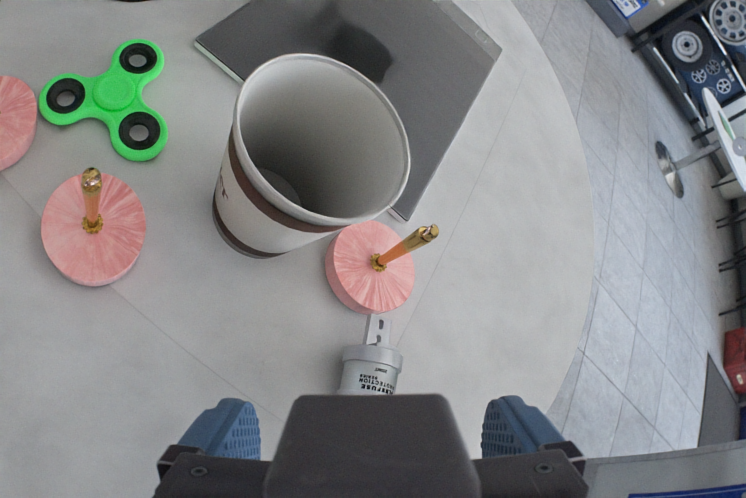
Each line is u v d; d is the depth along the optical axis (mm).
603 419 1475
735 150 2164
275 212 163
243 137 203
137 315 187
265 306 221
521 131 387
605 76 2528
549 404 301
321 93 197
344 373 216
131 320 185
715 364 2268
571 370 1452
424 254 284
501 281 312
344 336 238
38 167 179
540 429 124
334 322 238
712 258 2723
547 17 2355
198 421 131
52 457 145
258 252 213
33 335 158
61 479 143
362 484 59
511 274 319
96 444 158
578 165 425
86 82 195
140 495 160
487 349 286
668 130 2972
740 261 3063
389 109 192
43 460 142
